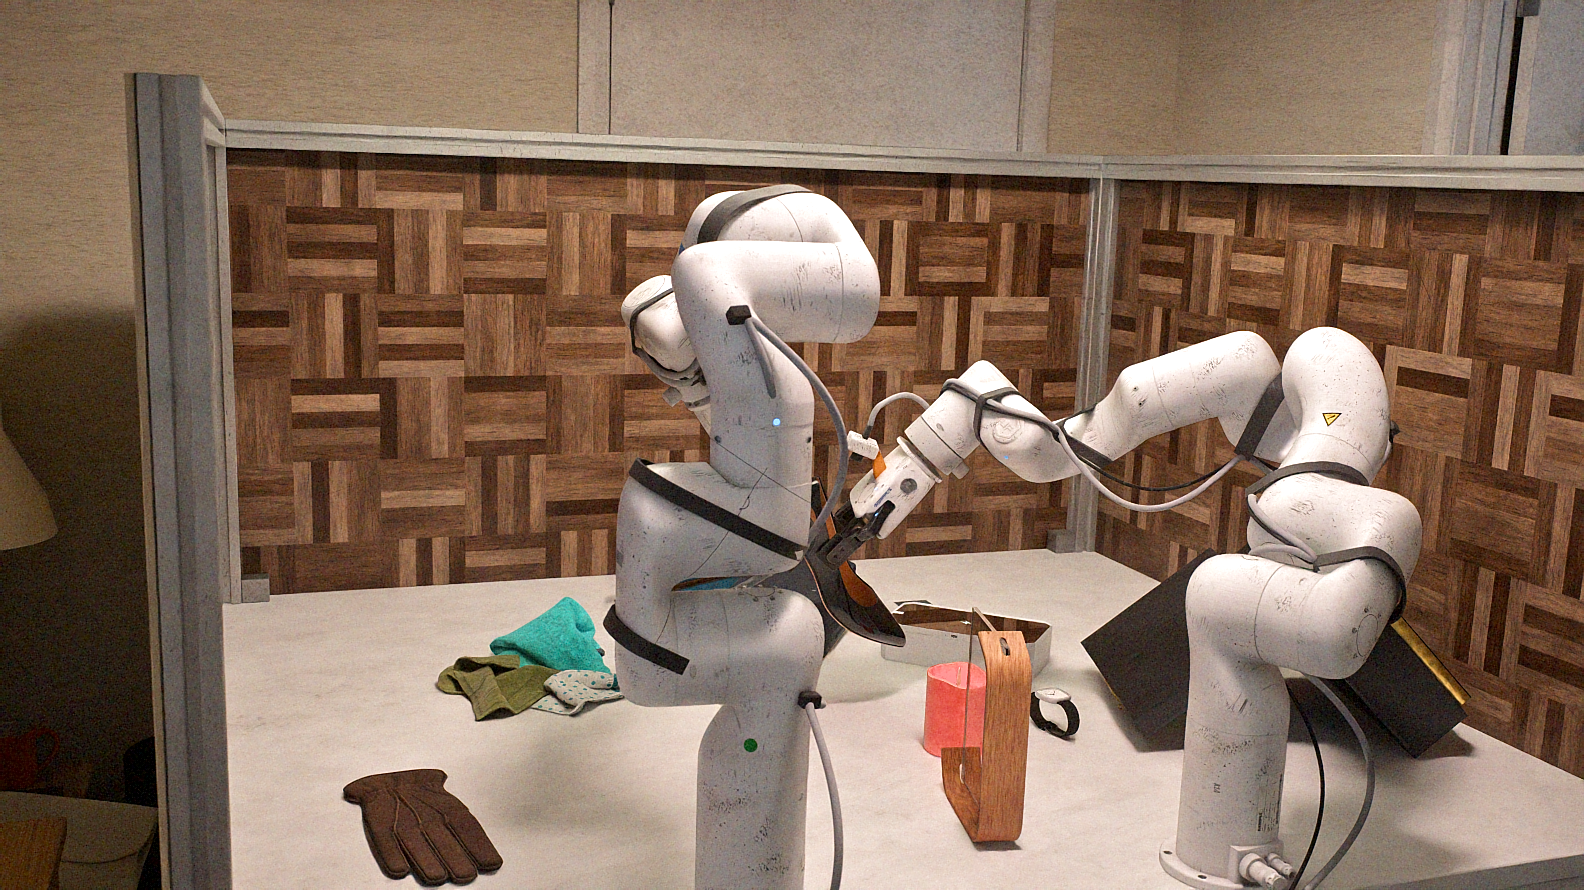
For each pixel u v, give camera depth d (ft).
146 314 3.249
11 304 8.338
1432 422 6.384
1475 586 6.187
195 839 3.516
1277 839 4.749
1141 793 5.439
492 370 7.697
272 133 7.044
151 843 7.750
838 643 7.061
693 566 3.946
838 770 5.554
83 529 8.679
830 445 8.418
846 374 8.373
